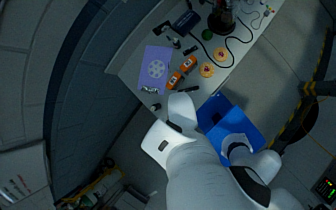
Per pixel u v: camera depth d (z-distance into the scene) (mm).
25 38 96
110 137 1306
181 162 140
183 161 140
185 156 146
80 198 1267
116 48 501
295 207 139
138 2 386
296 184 642
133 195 1540
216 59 512
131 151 1598
